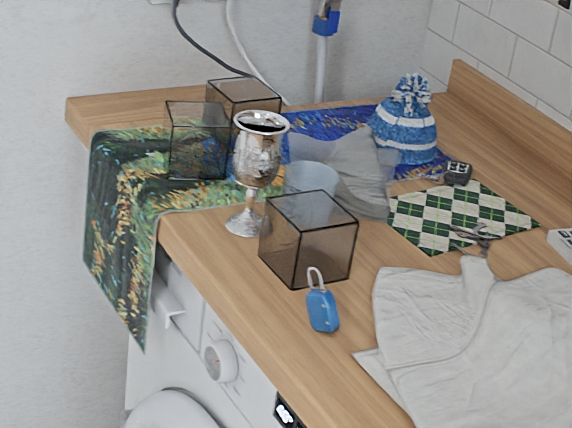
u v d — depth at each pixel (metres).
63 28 1.491
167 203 1.304
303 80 1.753
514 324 1.073
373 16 1.757
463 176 1.462
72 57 1.522
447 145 1.582
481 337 1.087
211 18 1.606
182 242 1.240
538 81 1.598
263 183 1.235
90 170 1.468
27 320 1.715
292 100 1.762
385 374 1.049
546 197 1.478
